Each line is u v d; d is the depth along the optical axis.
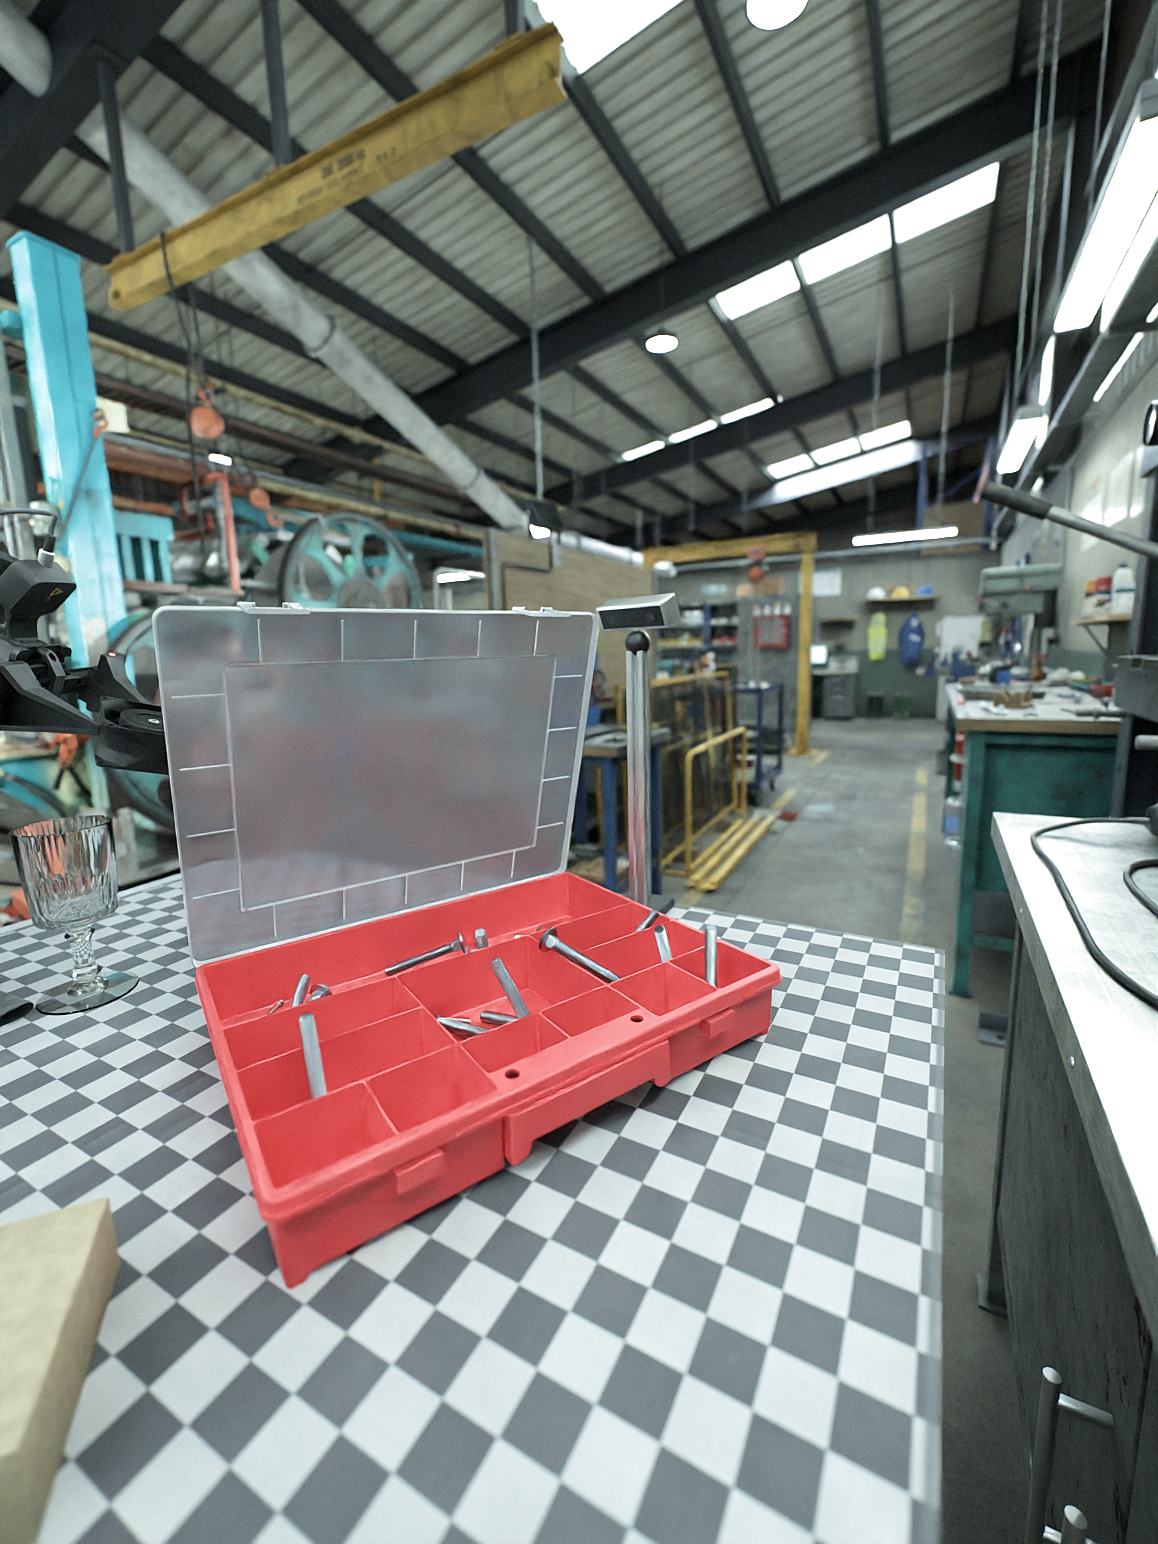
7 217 5.177
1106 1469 0.495
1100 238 1.958
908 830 3.999
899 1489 0.234
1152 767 1.643
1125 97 4.470
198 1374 0.278
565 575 3.085
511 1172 0.382
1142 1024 0.472
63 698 3.241
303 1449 0.251
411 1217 0.353
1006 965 2.303
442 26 4.501
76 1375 0.268
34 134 4.095
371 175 2.995
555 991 0.542
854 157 6.348
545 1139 0.407
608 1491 0.235
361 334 7.738
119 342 5.671
